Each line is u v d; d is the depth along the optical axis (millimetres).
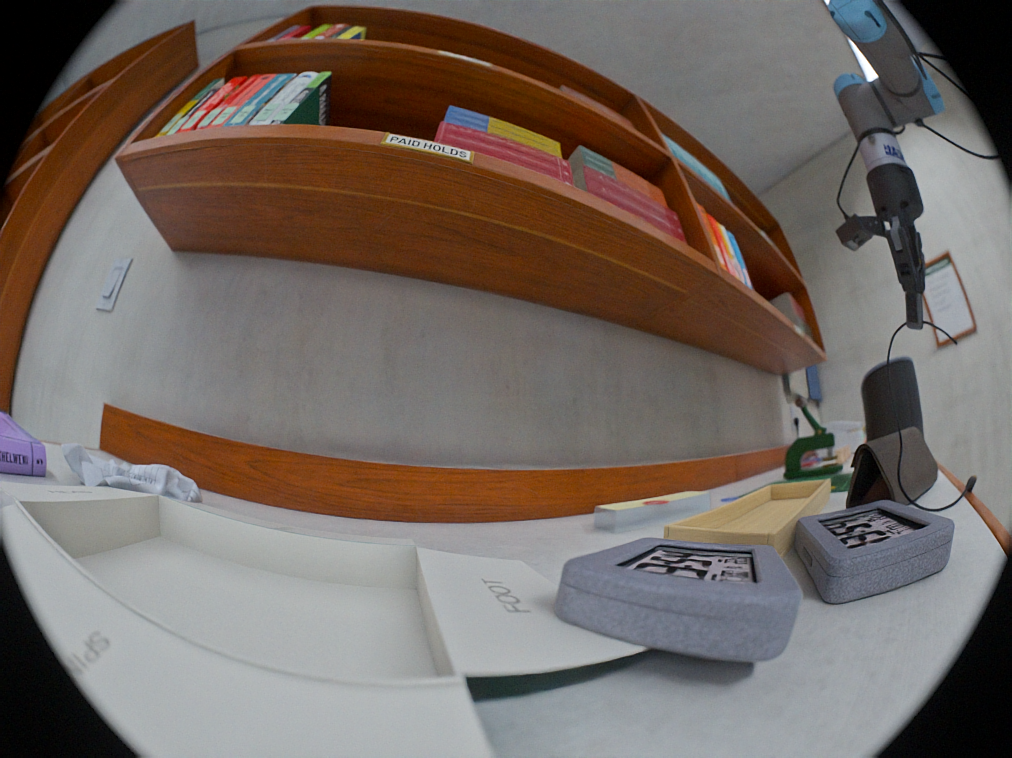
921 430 159
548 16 823
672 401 653
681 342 714
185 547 109
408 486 388
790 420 977
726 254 540
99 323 210
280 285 398
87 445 160
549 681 80
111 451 186
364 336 436
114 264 233
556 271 465
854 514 119
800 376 1061
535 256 431
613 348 618
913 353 634
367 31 416
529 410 509
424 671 82
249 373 351
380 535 292
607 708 59
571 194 320
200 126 185
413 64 349
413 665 85
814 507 199
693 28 698
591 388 569
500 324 530
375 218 347
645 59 976
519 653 71
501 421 485
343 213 331
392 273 473
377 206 327
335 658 76
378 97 405
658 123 693
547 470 471
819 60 452
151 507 99
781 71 688
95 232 195
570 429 529
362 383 419
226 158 199
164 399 274
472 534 342
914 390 181
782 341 651
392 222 357
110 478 85
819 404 1259
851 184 893
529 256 432
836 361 1167
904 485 102
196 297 329
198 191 224
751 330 609
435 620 89
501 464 467
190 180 202
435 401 454
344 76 343
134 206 262
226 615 71
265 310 381
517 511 435
